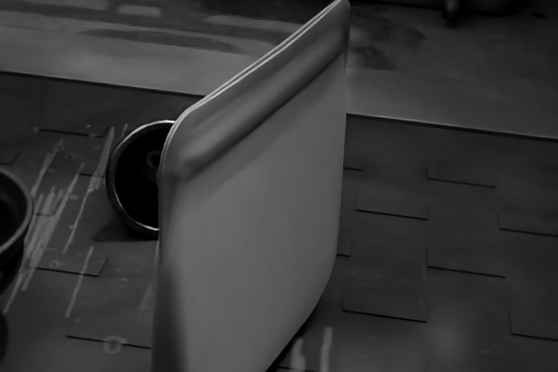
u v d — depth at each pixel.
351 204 0.715
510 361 0.574
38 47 0.922
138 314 0.588
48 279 0.611
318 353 0.566
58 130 0.780
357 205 0.712
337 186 0.567
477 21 1.068
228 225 0.447
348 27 0.532
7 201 0.560
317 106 0.514
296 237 0.525
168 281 0.416
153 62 0.911
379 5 1.090
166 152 0.388
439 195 0.736
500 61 0.973
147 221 0.658
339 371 0.556
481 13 1.085
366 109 0.856
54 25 0.972
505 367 0.569
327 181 0.550
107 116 0.810
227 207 0.443
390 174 0.758
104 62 0.903
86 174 0.724
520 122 0.855
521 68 0.961
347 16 0.528
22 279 0.609
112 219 0.676
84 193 0.702
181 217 0.408
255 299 0.492
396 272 0.645
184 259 0.417
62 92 0.843
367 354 0.571
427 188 0.744
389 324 0.596
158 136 0.697
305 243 0.539
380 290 0.626
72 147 0.760
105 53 0.921
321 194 0.545
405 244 0.674
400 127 0.830
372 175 0.755
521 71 0.955
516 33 1.044
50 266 0.621
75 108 0.818
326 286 0.626
